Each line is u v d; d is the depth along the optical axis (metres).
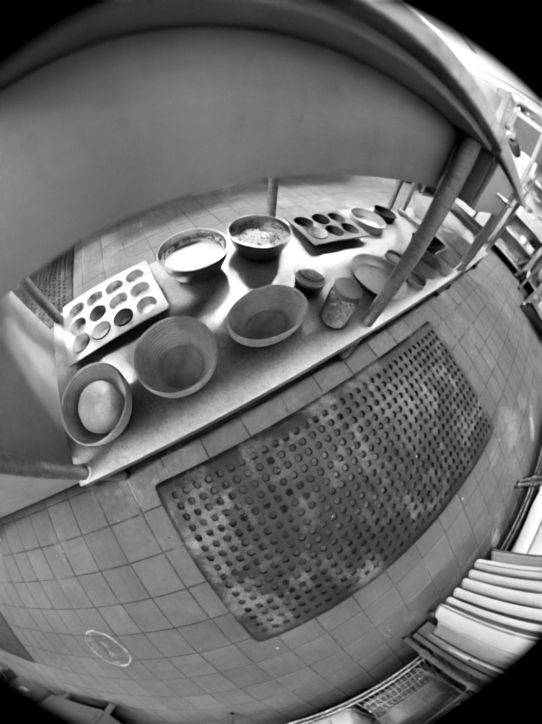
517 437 0.697
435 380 0.838
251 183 1.590
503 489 0.588
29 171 0.055
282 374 0.586
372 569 0.535
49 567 0.469
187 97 0.069
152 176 0.112
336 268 0.760
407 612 0.417
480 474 0.649
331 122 0.114
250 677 0.318
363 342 0.925
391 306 0.696
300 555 0.580
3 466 0.207
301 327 0.646
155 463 0.716
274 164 0.144
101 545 0.567
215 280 0.719
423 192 2.099
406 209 1.130
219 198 1.449
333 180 1.746
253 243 0.727
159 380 0.561
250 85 0.072
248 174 0.145
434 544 0.551
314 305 0.681
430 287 0.761
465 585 0.299
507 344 0.975
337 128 0.121
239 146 0.119
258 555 0.583
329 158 0.153
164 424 0.528
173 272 0.618
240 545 0.598
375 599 0.480
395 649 0.312
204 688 0.263
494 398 0.807
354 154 0.154
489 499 0.586
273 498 0.666
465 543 0.516
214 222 1.283
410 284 0.755
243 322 0.636
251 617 0.477
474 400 0.793
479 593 0.216
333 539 0.609
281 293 0.634
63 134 0.051
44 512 0.581
